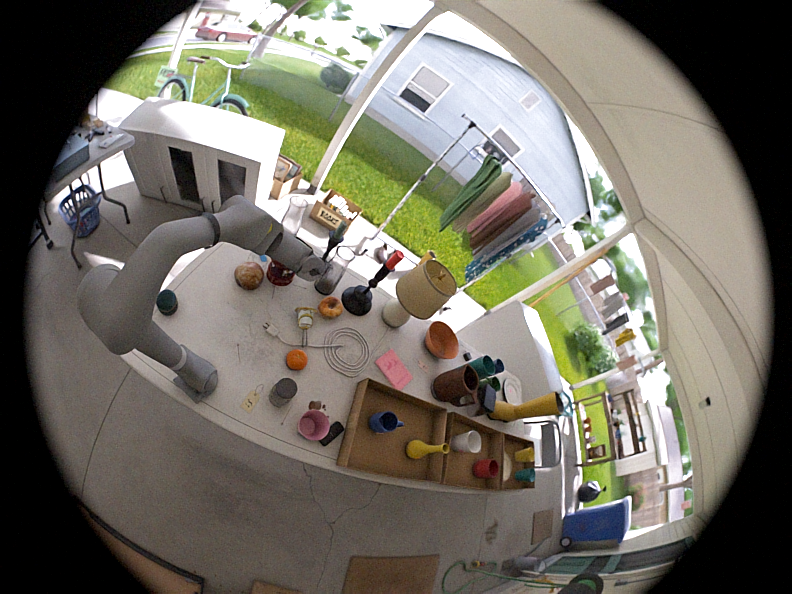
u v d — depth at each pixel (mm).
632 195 1354
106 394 530
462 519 1391
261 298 664
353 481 1164
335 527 947
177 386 405
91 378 484
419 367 930
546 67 867
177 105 612
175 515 504
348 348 777
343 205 2018
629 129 743
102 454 375
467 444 741
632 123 662
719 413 707
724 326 542
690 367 1562
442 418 798
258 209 276
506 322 1783
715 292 654
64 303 417
